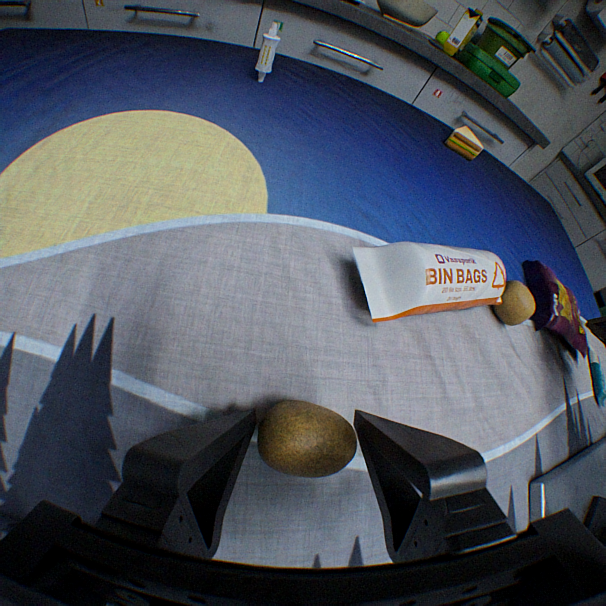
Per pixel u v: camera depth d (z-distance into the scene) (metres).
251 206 0.204
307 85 0.345
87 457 0.104
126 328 0.140
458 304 0.183
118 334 0.137
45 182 0.153
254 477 0.130
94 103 0.204
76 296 0.135
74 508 0.089
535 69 0.738
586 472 0.195
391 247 0.178
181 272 0.165
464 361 0.211
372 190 0.263
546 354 0.270
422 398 0.183
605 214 0.849
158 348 0.143
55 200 0.151
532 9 0.524
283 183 0.226
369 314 0.197
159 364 0.139
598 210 0.907
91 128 0.189
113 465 0.108
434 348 0.205
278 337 0.169
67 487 0.092
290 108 0.292
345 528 0.130
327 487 0.139
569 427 0.236
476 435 0.185
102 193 0.168
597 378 0.295
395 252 0.174
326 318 0.185
